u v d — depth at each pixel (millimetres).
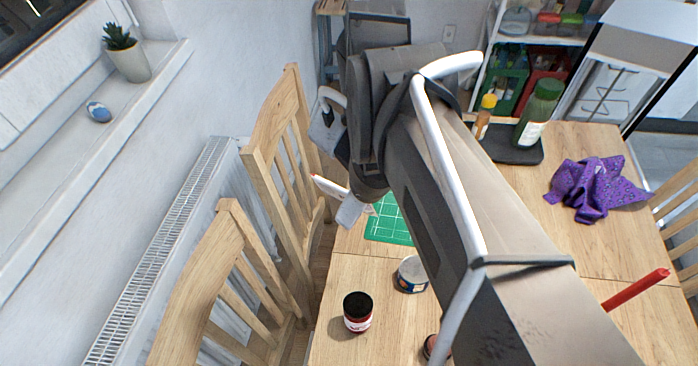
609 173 707
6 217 534
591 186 684
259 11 1224
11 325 522
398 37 198
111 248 694
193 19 863
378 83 158
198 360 913
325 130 279
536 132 759
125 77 714
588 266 643
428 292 618
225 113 1076
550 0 1749
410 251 666
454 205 97
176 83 829
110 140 636
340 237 685
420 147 132
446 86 163
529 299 90
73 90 663
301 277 894
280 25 1433
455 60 142
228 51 1048
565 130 851
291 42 1590
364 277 636
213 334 494
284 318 781
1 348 512
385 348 565
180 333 407
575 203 707
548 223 698
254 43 1216
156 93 739
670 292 613
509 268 96
